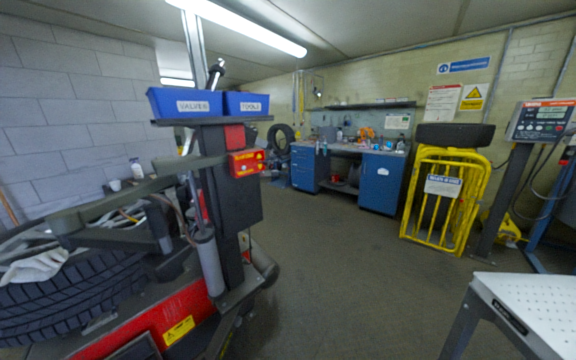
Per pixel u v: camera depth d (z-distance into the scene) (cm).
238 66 276.3
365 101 257.6
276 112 375.8
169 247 39.0
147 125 197.6
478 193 138.3
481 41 172.3
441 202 170.0
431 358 93.1
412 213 231.5
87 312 55.8
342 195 292.8
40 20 130.3
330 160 321.6
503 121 176.6
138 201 96.0
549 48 148.6
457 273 142.7
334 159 315.8
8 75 125.3
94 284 56.3
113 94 171.3
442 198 170.7
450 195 147.3
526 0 124.8
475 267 147.3
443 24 158.7
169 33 160.9
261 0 119.7
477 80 181.0
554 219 170.7
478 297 57.2
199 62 128.4
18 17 124.5
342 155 299.6
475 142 147.4
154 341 77.4
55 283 49.6
